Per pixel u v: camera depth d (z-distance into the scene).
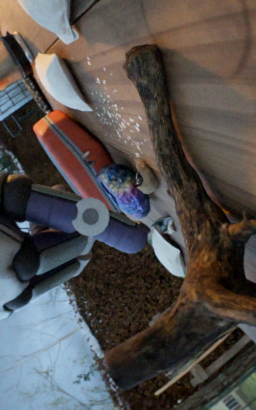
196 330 0.135
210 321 0.134
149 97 0.143
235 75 0.096
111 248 3.282
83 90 0.312
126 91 0.206
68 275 0.129
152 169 0.288
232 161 0.141
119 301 2.626
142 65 0.126
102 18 0.152
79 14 0.174
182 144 0.184
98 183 0.438
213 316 0.131
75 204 0.106
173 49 0.119
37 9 0.155
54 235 0.111
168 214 0.352
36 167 5.931
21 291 0.098
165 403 1.669
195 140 0.164
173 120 0.172
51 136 0.473
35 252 0.097
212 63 0.103
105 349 2.214
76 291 2.934
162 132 0.163
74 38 0.203
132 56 0.124
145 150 0.264
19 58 0.428
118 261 3.362
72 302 2.805
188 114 0.150
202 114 0.138
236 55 0.088
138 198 0.337
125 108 0.234
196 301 0.134
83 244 0.124
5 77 0.441
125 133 0.285
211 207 0.173
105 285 3.096
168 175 0.178
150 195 0.373
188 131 0.164
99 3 0.140
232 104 0.110
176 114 0.163
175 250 0.415
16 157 5.611
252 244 0.182
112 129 0.320
